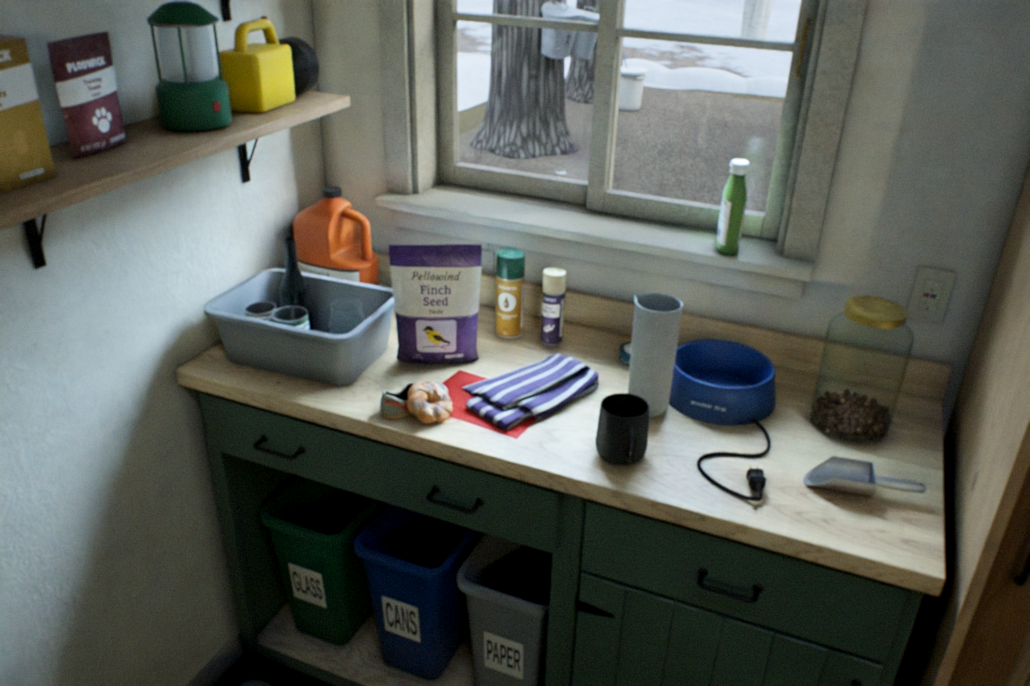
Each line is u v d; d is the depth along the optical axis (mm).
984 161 1600
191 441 1946
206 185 1821
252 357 1834
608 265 1999
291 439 1816
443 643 2131
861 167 1690
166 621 1994
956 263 1696
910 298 1755
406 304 1817
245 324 1767
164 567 1949
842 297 1814
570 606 1728
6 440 1496
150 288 1735
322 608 2203
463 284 1807
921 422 1726
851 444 1651
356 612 2266
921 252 1713
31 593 1615
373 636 2297
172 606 2003
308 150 2122
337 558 2092
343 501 2456
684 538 1519
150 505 1865
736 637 1567
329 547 2068
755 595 1478
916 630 1646
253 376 1822
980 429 1461
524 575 2337
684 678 1661
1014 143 1568
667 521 1527
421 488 1725
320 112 1765
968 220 1654
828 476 1547
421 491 1728
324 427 1765
